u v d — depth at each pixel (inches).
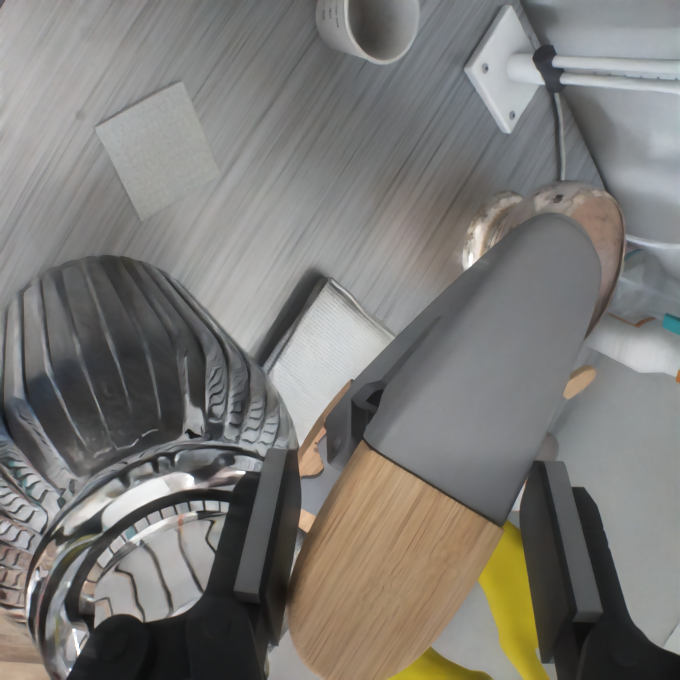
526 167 20.36
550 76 16.17
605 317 26.35
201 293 14.86
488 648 28.24
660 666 3.35
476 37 16.79
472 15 16.39
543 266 4.50
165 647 3.61
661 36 15.03
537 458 29.60
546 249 4.48
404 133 16.65
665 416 26.87
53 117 11.21
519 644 17.96
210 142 13.45
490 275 4.50
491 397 4.56
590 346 27.31
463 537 4.67
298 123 14.59
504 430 4.64
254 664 3.34
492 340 4.48
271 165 14.62
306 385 17.18
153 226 13.43
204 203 13.97
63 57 10.88
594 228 19.69
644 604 24.03
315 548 4.37
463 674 18.82
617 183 23.68
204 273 14.69
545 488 4.40
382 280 18.35
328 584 4.42
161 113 12.11
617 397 29.11
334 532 4.37
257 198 14.75
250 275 15.51
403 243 18.27
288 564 4.70
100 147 12.01
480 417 4.56
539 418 4.70
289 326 16.92
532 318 4.54
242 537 4.34
